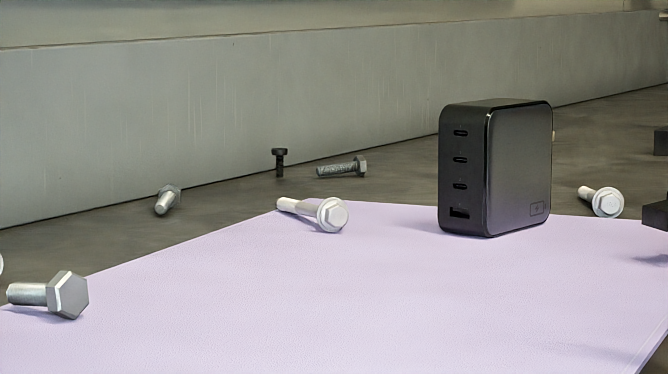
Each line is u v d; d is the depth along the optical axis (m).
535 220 0.744
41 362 0.482
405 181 0.939
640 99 1.589
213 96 0.921
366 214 0.788
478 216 0.706
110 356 0.490
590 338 0.514
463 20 1.285
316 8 1.083
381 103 1.131
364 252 0.677
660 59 1.802
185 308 0.562
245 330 0.526
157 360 0.485
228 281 0.612
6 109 0.751
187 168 0.901
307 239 0.711
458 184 0.716
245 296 0.583
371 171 0.988
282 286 0.602
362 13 1.149
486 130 0.698
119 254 0.688
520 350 0.497
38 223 0.776
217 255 0.670
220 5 0.968
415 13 1.234
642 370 0.481
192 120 0.902
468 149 0.705
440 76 1.225
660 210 0.635
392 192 0.890
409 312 0.555
